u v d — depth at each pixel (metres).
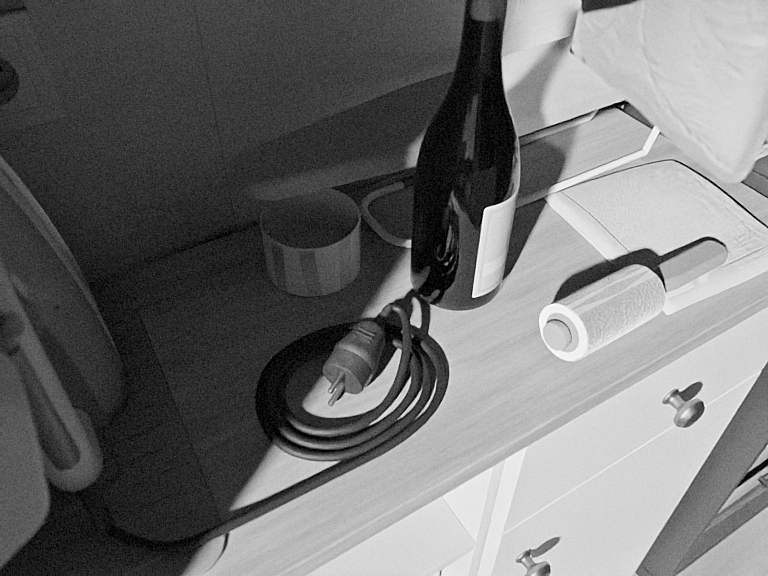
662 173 0.732
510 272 0.634
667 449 0.790
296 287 0.601
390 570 0.666
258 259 0.645
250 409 0.522
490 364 0.555
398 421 0.507
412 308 0.600
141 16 0.516
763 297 0.612
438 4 0.654
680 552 1.112
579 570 0.941
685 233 0.666
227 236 0.669
